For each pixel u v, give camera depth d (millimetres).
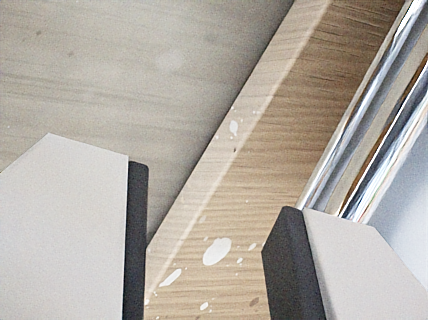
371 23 350
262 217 399
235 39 347
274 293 75
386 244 80
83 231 64
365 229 81
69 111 324
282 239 77
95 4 299
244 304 442
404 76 219
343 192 229
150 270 391
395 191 260
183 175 384
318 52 344
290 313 70
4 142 317
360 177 226
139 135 353
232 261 409
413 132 221
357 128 275
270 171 379
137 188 73
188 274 397
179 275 393
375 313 69
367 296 70
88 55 312
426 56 215
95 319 56
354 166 228
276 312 73
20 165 69
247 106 355
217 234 388
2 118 310
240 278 423
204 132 373
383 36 360
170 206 394
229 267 411
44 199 66
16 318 53
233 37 345
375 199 228
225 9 333
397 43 256
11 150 322
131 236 67
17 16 285
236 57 354
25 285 56
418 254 253
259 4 341
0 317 53
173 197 391
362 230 80
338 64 356
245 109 355
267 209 397
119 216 67
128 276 63
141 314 60
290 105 356
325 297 69
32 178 68
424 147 254
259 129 356
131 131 349
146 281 392
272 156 372
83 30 303
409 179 257
